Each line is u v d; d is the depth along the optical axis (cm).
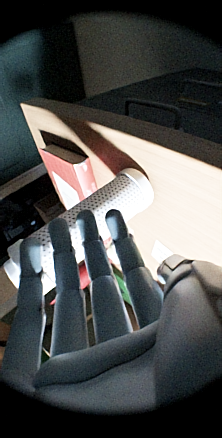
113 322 7.5
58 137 32.5
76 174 27.8
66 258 10.5
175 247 24.3
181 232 21.4
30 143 141.3
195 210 17.8
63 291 9.6
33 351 6.2
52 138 34.9
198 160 14.6
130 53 98.7
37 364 6.0
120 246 11.1
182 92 40.7
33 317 7.7
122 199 18.2
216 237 17.5
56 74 127.3
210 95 39.5
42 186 539.9
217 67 71.2
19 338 6.5
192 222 19.0
